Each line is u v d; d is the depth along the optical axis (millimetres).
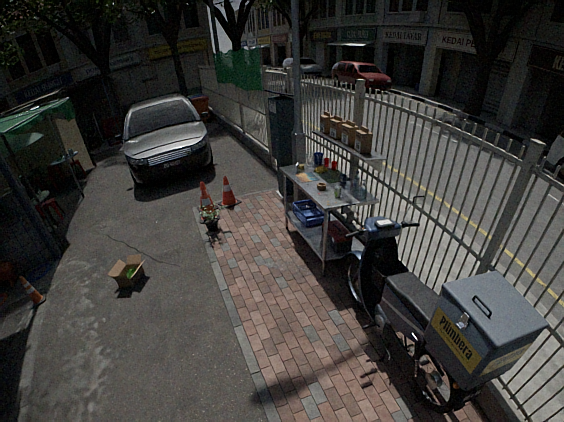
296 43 2370
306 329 2980
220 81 6248
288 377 2695
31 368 2864
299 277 3399
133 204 4832
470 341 1481
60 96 6009
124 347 2945
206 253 3738
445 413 2472
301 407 2540
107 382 2723
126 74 7431
